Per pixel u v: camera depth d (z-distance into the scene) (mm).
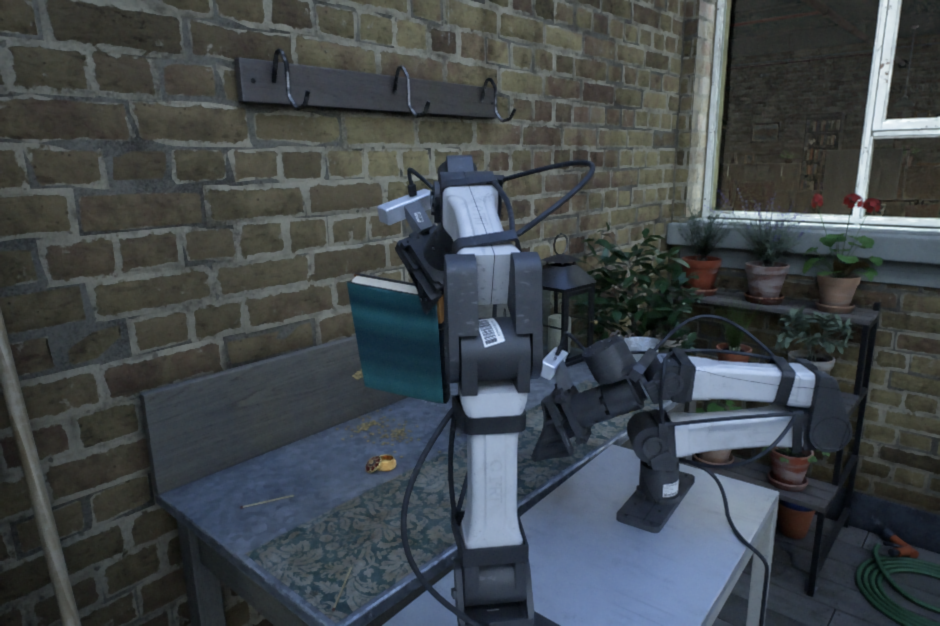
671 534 949
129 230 1098
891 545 2329
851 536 2450
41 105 974
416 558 965
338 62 1367
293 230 1343
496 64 1762
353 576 926
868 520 2481
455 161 842
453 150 1679
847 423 944
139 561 1194
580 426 1022
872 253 2259
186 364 1206
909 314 2269
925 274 2208
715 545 920
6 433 1001
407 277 1618
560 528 969
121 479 1147
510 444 617
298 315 1382
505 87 1801
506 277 607
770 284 2399
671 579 847
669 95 2595
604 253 2255
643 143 2486
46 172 991
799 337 2283
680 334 2202
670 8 2488
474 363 583
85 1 998
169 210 1143
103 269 1073
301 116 1319
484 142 1766
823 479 2573
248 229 1262
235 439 1269
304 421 1392
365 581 914
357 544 1003
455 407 637
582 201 2203
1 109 937
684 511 1010
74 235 1034
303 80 1284
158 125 1107
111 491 1138
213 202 1201
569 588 833
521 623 662
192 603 1224
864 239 2184
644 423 1003
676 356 984
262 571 942
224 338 1262
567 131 2071
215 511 1108
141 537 1189
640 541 933
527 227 614
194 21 1129
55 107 988
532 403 1578
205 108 1166
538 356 587
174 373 1191
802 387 949
